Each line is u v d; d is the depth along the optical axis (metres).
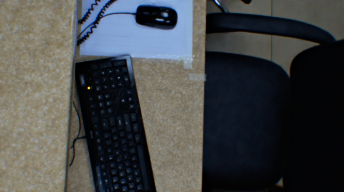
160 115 0.981
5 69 0.553
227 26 1.118
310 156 1.099
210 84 1.317
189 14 1.020
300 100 1.171
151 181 0.947
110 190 0.922
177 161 0.975
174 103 0.990
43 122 0.553
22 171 0.542
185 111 0.992
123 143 0.938
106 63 0.951
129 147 0.944
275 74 1.361
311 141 1.105
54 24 0.570
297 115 1.186
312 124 1.112
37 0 0.570
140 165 0.941
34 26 0.565
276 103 1.348
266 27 1.116
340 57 1.025
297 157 1.144
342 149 0.997
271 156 1.325
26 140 0.547
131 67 0.969
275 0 1.910
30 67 0.558
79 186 0.933
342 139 1.003
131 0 1.001
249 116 1.329
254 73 1.348
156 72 0.991
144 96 0.980
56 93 0.560
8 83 0.551
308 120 1.130
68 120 0.563
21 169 0.542
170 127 0.982
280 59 1.882
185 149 0.982
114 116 0.944
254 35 1.874
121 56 0.967
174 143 0.979
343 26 1.952
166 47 1.002
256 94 1.338
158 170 0.966
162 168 0.968
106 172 0.921
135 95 0.963
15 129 0.546
